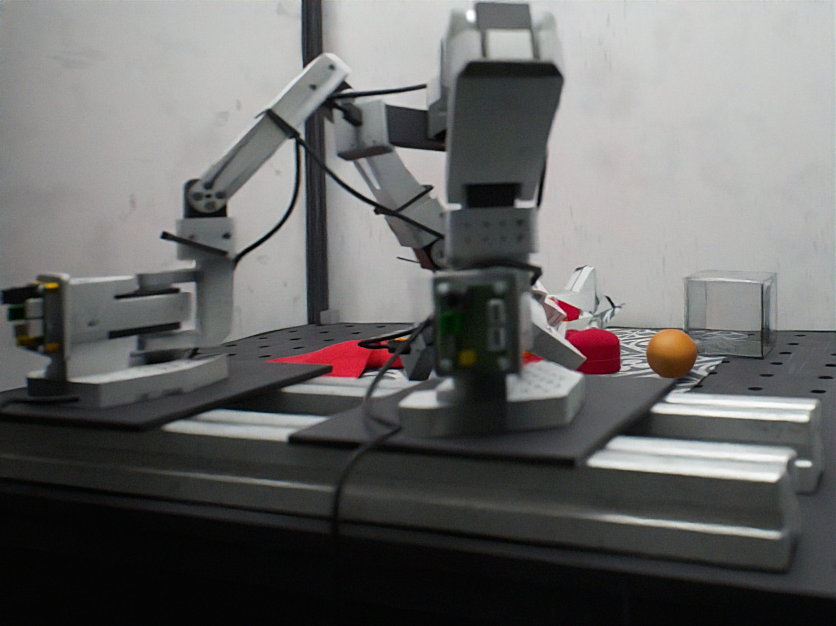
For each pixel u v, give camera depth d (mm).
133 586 463
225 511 439
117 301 523
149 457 474
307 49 1164
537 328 663
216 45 1027
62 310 495
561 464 365
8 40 794
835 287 938
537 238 491
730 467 359
